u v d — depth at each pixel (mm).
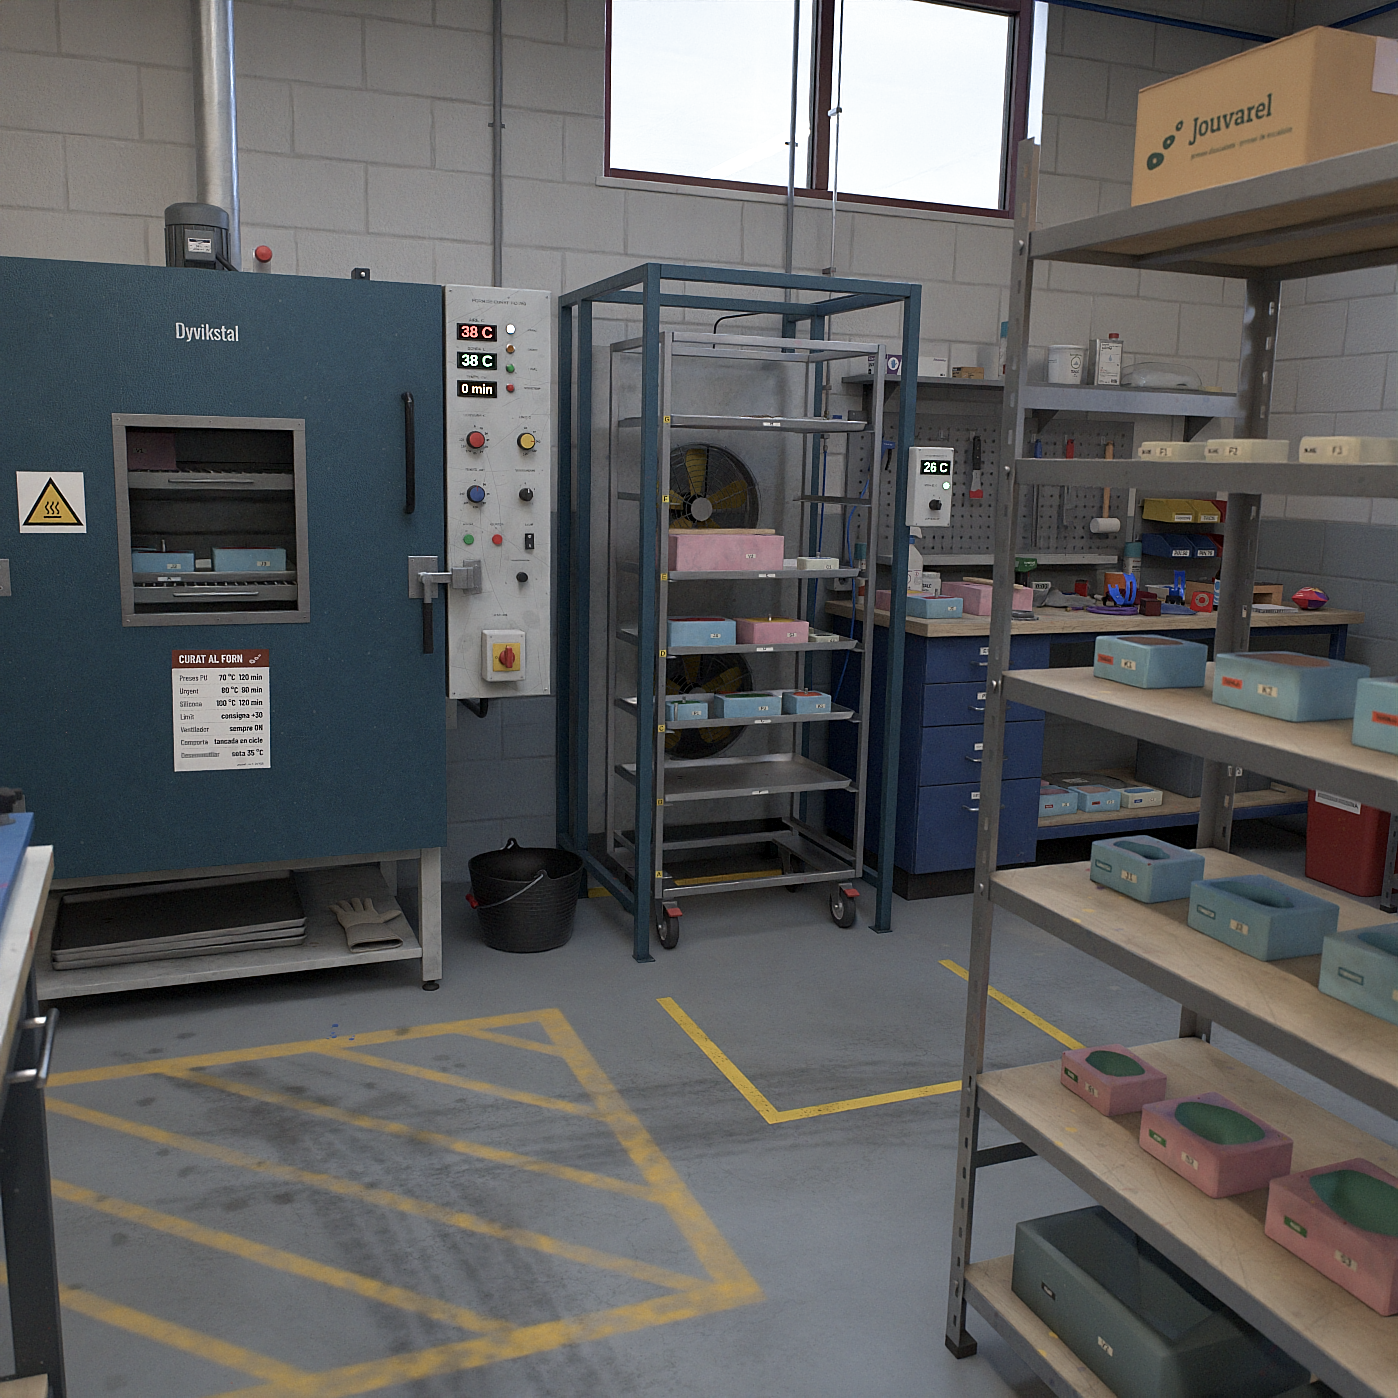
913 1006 3433
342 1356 2046
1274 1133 1738
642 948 3694
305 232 3842
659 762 3684
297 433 3025
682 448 4380
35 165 3562
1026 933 3991
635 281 3480
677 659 4499
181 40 3640
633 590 4147
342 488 3085
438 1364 2034
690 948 3808
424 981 3524
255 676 3083
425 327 3092
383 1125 2760
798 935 3933
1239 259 1897
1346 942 1502
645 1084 2970
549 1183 2554
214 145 3364
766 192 4432
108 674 2966
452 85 3921
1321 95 1487
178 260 3190
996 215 4765
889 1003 3449
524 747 4349
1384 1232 1586
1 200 3547
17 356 2794
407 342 3083
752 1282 2258
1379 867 4383
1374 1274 1464
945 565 4822
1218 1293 1540
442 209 3970
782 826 4596
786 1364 2053
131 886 3968
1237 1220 1642
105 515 2909
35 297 2788
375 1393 1967
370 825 3243
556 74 4025
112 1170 2559
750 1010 3386
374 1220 2415
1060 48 4642
